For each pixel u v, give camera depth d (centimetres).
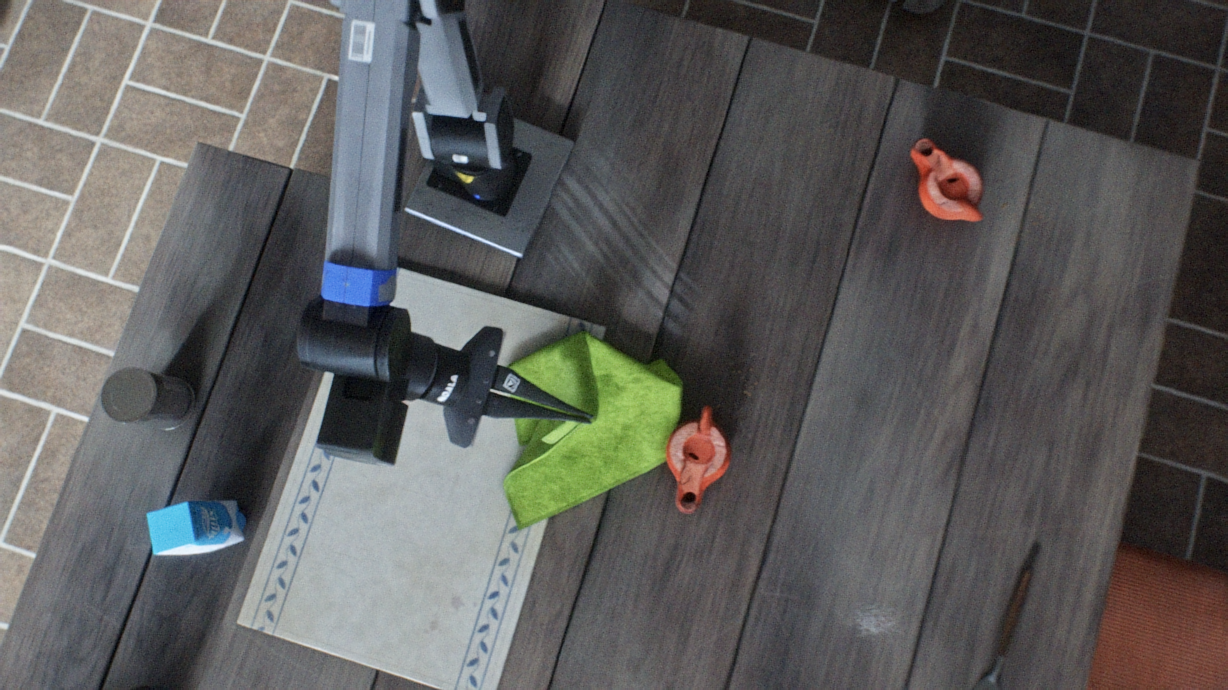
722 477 103.6
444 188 108.2
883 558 101.6
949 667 99.5
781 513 102.7
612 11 113.7
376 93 67.6
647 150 110.4
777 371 105.5
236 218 142.8
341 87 68.0
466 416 84.1
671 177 109.8
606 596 101.6
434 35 79.3
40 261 189.4
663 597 101.4
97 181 192.1
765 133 110.5
